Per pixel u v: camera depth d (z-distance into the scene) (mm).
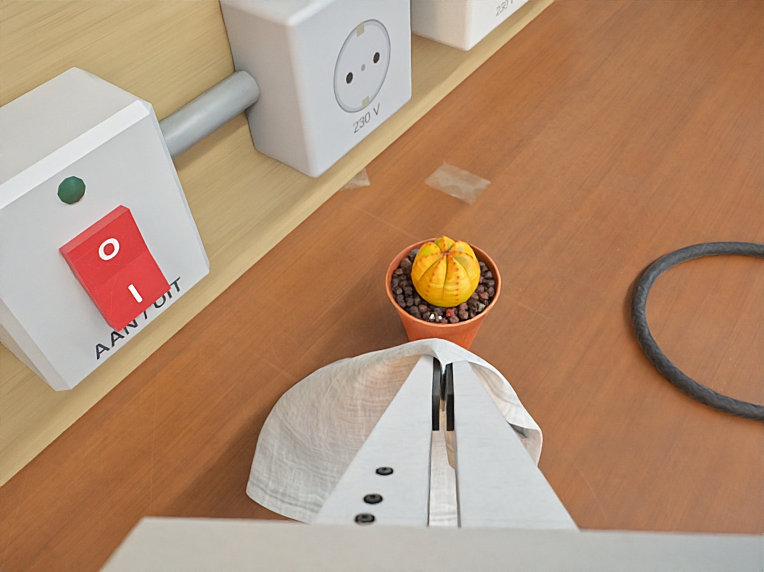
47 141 208
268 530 72
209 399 330
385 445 135
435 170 437
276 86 292
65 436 319
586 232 395
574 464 300
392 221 407
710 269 372
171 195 248
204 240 341
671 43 527
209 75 295
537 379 330
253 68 294
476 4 374
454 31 387
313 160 314
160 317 340
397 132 455
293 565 66
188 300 352
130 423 323
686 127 456
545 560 66
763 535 276
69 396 312
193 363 344
